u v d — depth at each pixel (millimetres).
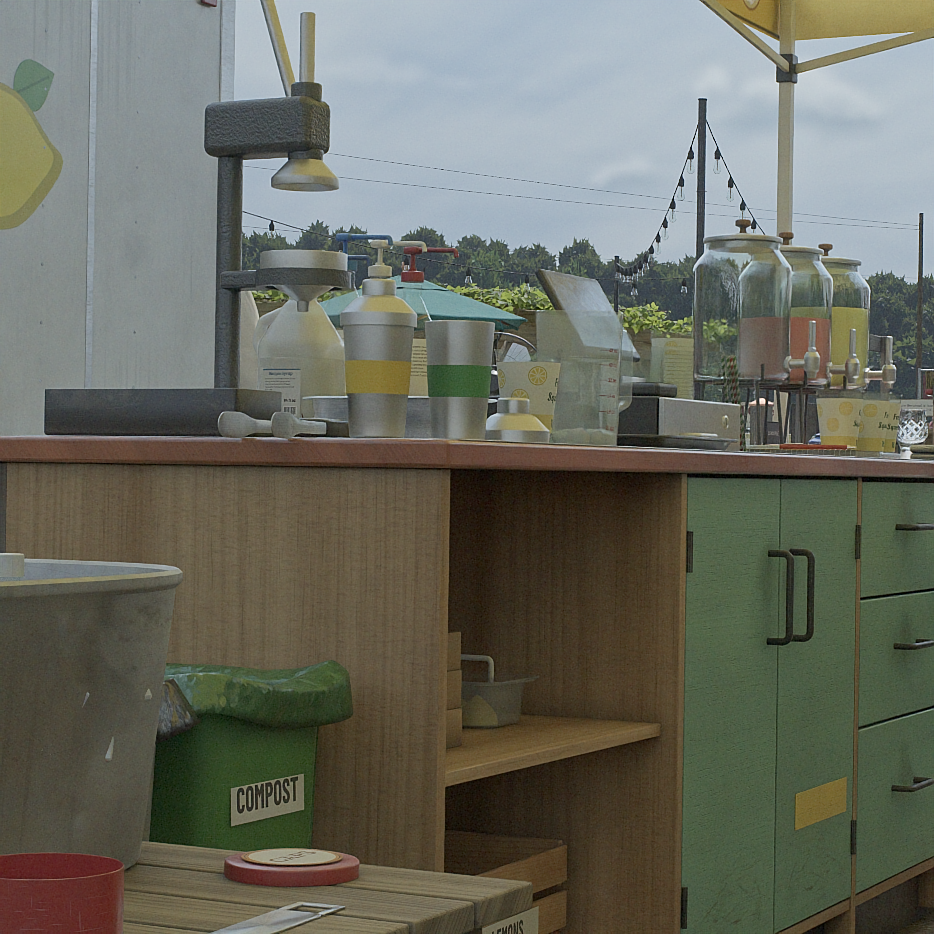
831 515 3974
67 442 2947
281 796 2598
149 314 6386
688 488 3396
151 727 1848
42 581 1665
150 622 1813
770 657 3714
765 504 3684
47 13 5970
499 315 18928
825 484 3943
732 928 3579
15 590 1635
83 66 6108
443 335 2906
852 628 4083
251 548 2836
